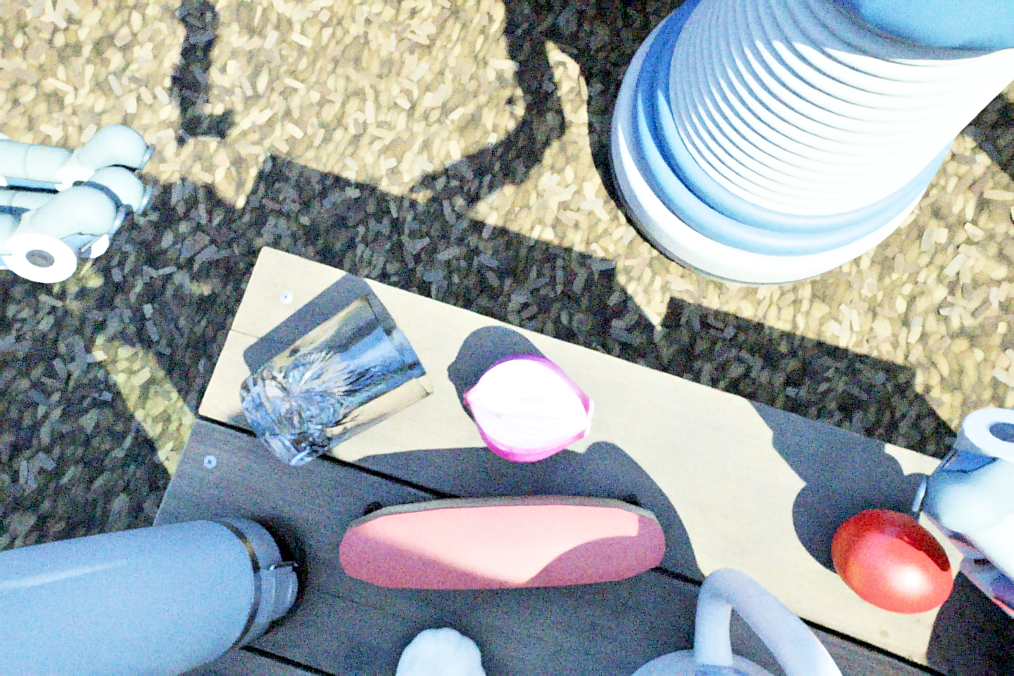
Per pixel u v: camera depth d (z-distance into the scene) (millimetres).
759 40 890
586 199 1356
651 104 1180
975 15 698
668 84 1128
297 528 444
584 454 448
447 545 377
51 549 306
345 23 1418
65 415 1313
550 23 1410
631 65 1271
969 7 693
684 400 452
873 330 1309
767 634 303
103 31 1422
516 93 1390
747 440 447
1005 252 1324
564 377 402
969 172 1348
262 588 382
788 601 433
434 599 437
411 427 452
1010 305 1311
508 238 1347
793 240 1142
